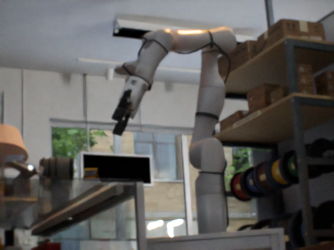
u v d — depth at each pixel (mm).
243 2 5526
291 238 3800
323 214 3663
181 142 7265
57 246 1921
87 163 6605
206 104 2420
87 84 6885
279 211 4581
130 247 6102
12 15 5502
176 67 6852
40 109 6621
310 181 4385
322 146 3772
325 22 4341
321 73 4050
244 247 2112
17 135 2722
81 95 6829
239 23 5917
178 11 5625
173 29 5894
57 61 6515
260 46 4221
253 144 4637
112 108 6927
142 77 2254
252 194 4329
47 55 6357
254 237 2117
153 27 5808
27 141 6487
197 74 7077
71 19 5649
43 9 5437
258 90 4208
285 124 4257
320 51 4019
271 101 4094
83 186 2141
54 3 5350
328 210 3686
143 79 2261
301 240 3786
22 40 5992
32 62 6499
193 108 7299
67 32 5893
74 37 6004
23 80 6613
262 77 4402
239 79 4415
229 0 5479
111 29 5890
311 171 3797
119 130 2181
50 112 6654
